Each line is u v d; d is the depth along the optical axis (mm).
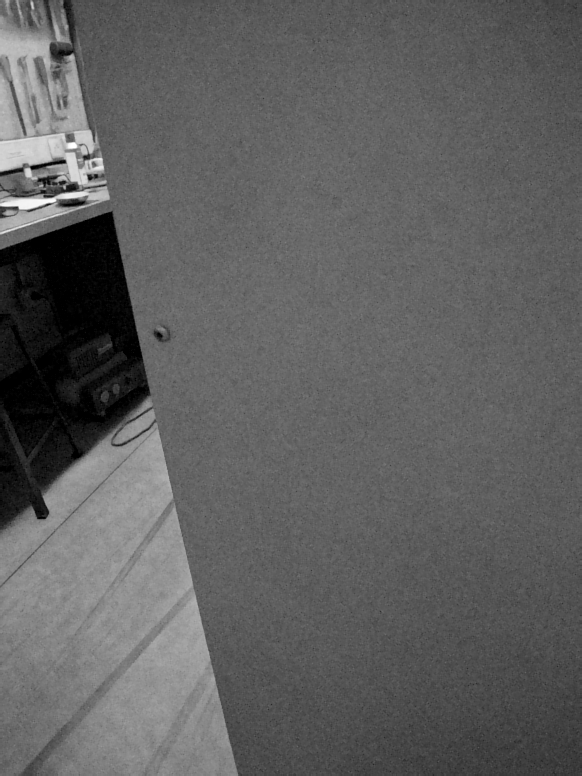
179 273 268
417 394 255
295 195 227
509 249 207
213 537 371
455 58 180
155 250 267
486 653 332
